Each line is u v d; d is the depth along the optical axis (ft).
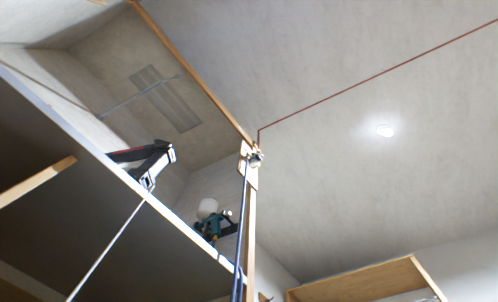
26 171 1.943
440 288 8.608
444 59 6.689
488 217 9.201
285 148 8.051
